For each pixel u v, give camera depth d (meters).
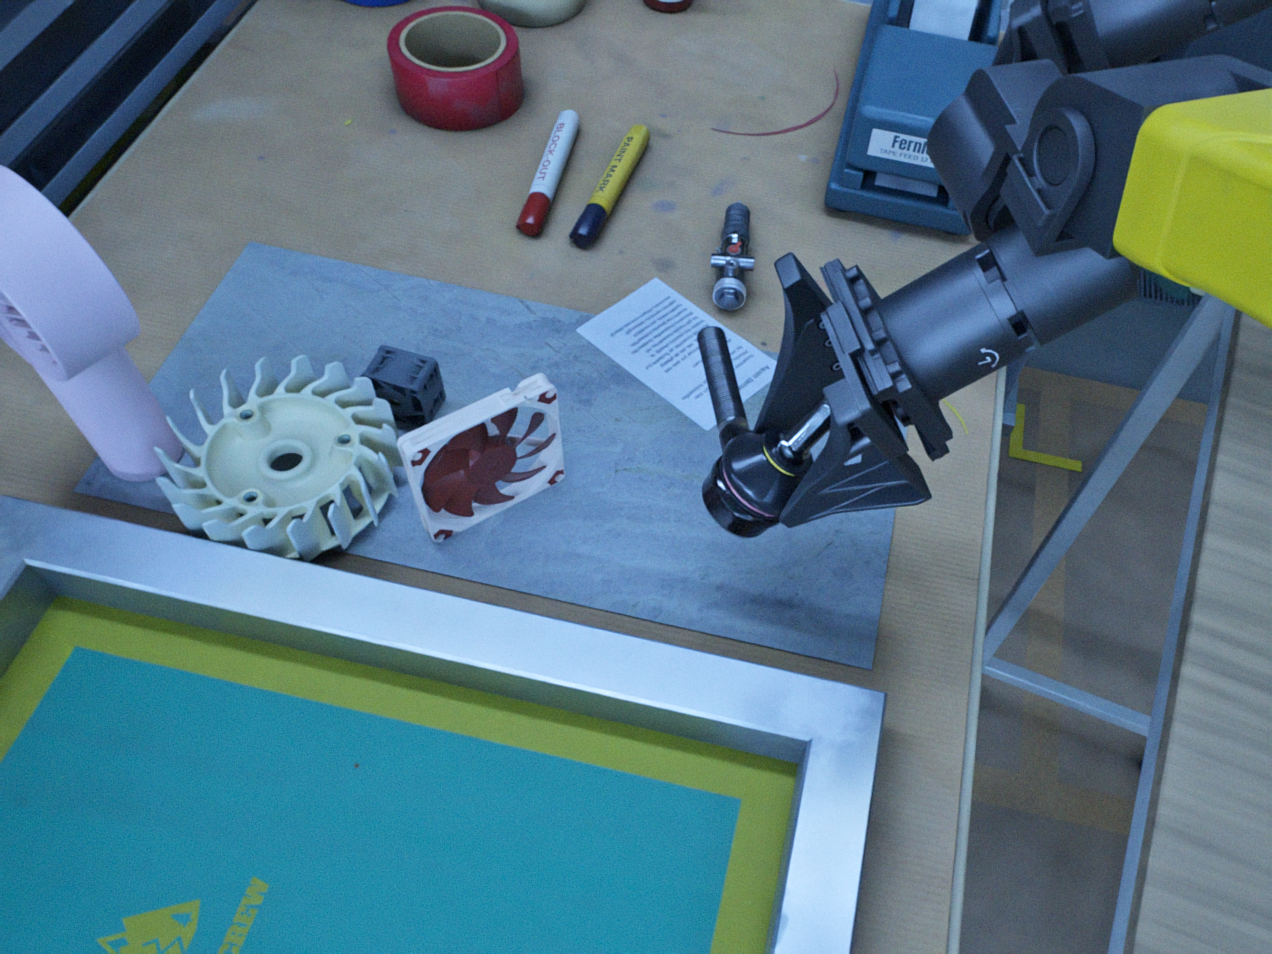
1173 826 0.525
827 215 0.812
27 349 0.519
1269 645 0.589
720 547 0.633
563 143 0.806
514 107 0.843
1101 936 1.406
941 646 0.610
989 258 0.460
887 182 0.781
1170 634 0.624
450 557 0.613
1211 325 0.879
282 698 0.556
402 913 0.502
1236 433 0.677
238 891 0.501
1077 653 1.644
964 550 0.649
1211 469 0.667
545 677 0.537
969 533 0.656
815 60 0.926
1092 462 1.864
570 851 0.525
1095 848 1.473
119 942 0.484
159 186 0.765
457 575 0.606
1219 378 0.738
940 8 0.818
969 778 0.571
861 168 0.772
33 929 0.484
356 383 0.617
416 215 0.772
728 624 0.604
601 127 0.848
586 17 0.932
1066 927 1.408
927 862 0.539
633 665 0.544
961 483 0.678
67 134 0.836
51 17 0.775
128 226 0.740
